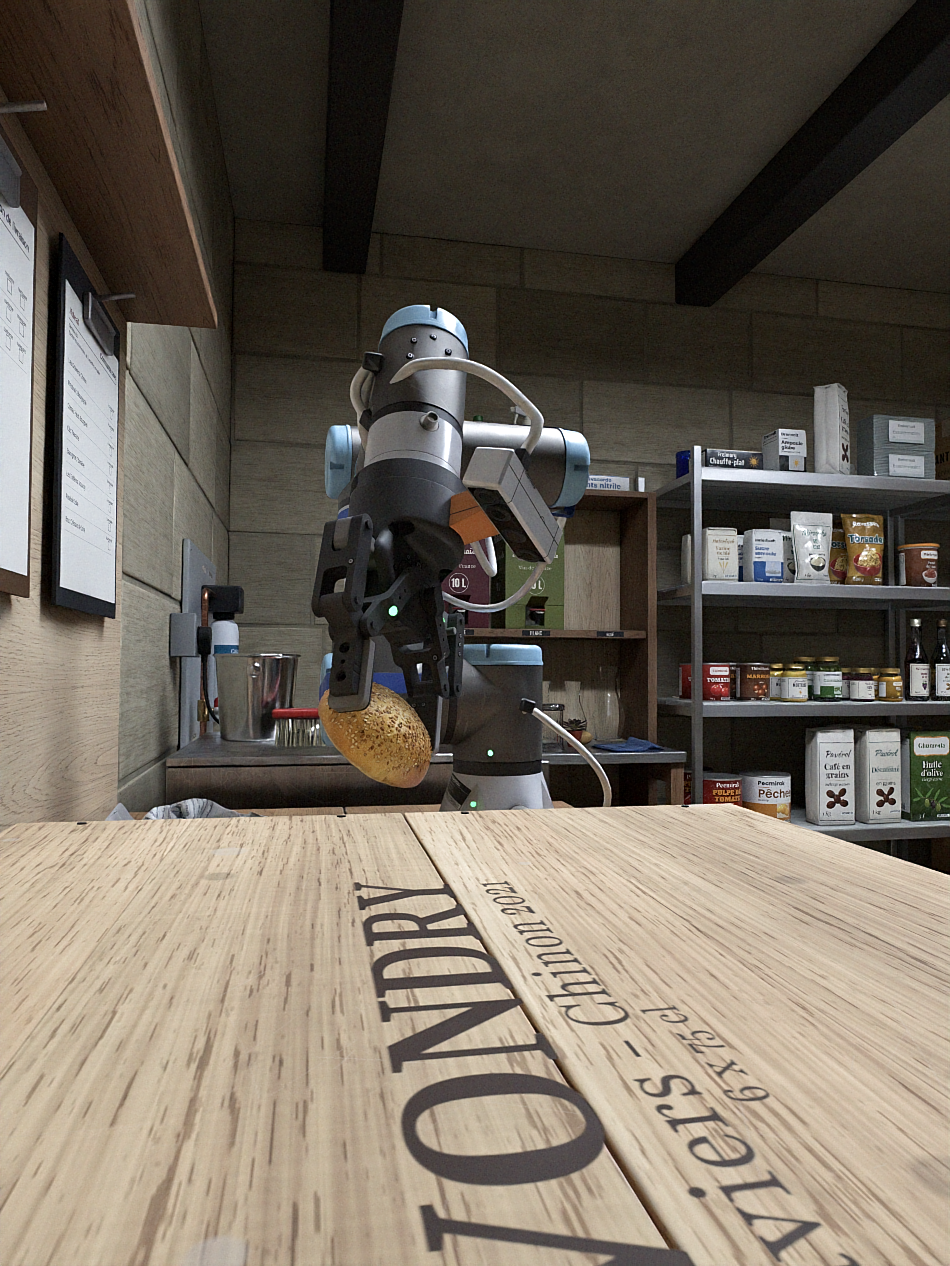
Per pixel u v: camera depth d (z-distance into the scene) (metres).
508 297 2.828
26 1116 0.132
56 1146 0.123
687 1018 0.169
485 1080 0.144
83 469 0.815
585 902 0.254
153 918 0.236
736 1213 0.109
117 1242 0.103
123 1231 0.105
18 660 0.677
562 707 2.390
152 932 0.223
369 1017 0.170
